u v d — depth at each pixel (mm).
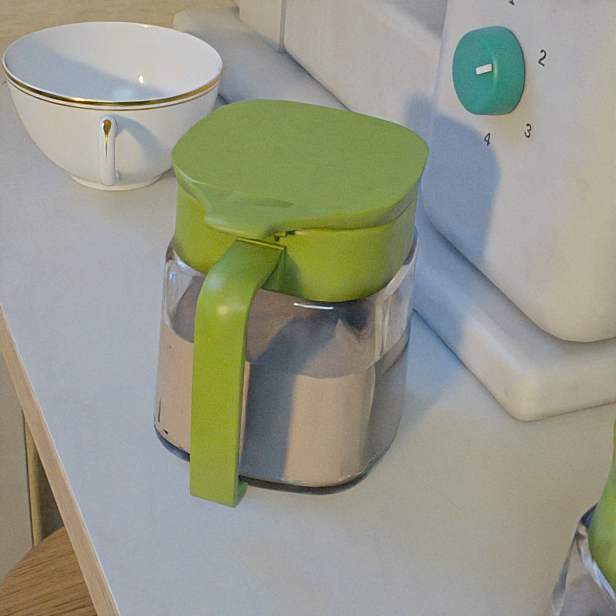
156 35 565
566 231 373
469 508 371
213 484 334
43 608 719
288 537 353
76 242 494
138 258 487
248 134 351
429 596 337
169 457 380
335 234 318
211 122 357
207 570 339
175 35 561
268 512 362
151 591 330
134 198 532
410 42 493
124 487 366
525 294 398
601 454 399
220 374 312
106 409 399
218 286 304
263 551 347
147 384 413
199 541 349
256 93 581
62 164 519
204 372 313
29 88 490
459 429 405
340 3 548
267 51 629
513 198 394
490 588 342
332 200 318
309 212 309
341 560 347
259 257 316
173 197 536
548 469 390
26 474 814
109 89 573
